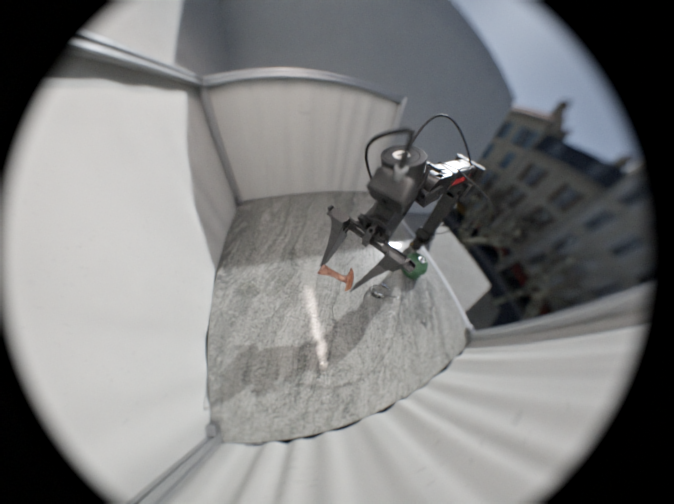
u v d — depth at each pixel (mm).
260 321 339
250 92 289
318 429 178
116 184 78
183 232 267
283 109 385
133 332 92
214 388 199
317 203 723
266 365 268
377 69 536
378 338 336
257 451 115
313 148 576
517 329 162
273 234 552
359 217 177
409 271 164
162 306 167
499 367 129
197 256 324
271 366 269
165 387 101
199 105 233
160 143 149
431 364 277
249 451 112
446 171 171
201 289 312
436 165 185
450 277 1457
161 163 166
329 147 586
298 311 372
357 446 122
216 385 205
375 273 167
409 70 513
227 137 404
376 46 379
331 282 441
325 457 105
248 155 506
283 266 461
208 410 156
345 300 406
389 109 436
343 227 189
